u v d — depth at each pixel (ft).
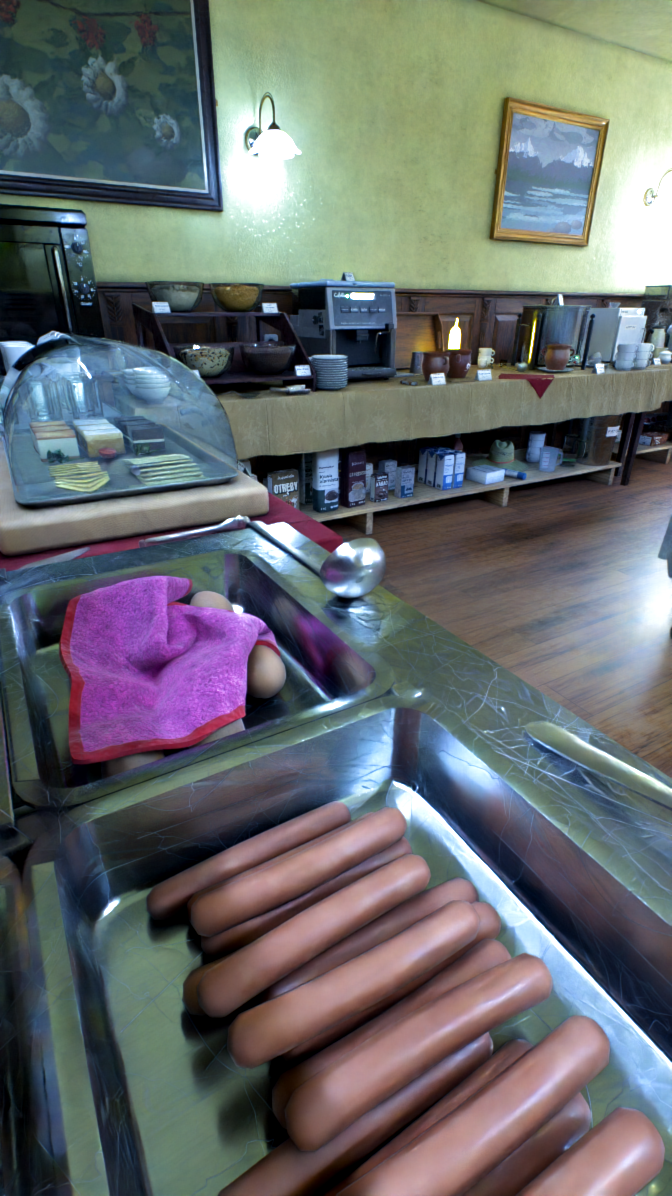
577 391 10.974
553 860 1.035
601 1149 0.683
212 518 2.926
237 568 2.155
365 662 1.495
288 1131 0.715
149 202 8.886
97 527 2.670
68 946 0.831
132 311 9.341
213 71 8.638
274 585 1.929
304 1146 0.702
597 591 8.324
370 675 1.482
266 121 9.306
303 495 10.245
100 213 8.705
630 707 5.900
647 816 1.054
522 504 12.021
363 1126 0.752
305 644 1.793
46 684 1.755
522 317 12.041
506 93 11.105
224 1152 0.784
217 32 8.545
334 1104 0.720
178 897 1.058
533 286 13.226
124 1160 0.717
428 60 10.164
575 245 13.354
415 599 8.077
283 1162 0.718
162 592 1.657
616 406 11.665
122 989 0.972
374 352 9.719
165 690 1.527
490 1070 0.809
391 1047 0.773
